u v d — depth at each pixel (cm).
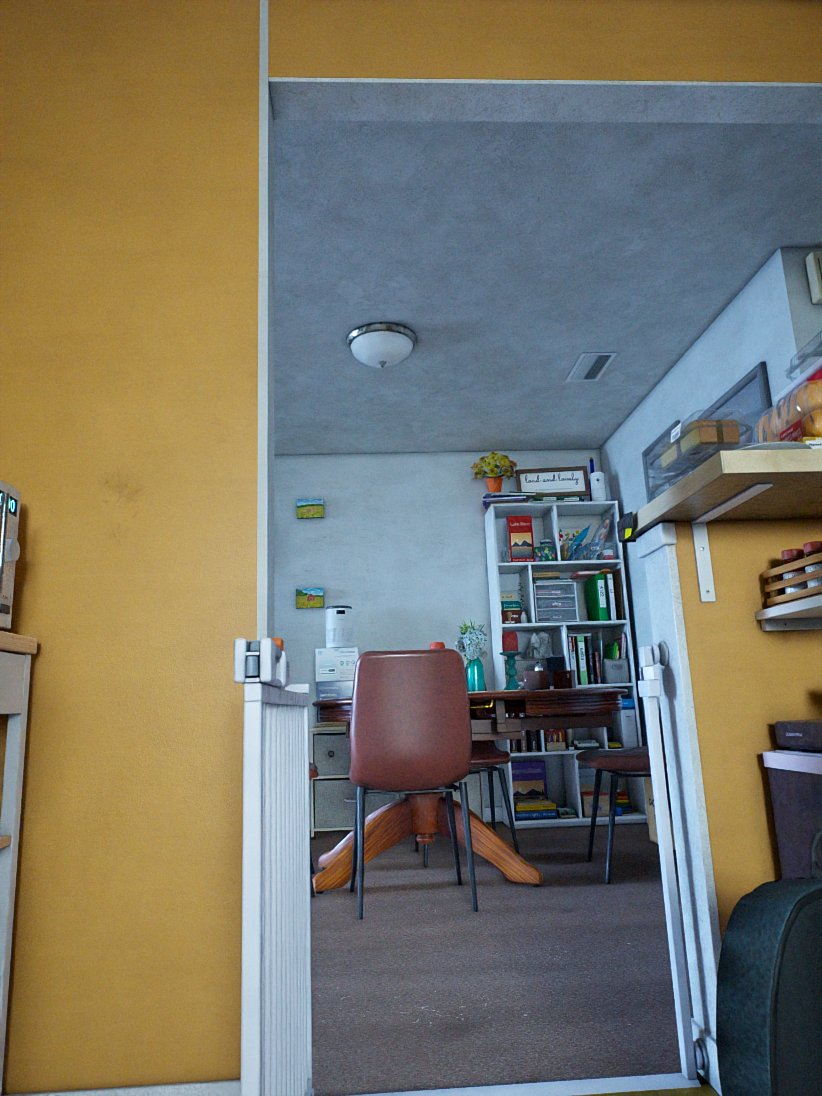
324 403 427.8
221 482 154.1
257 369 159.8
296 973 120.5
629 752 342.0
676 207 268.8
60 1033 131.3
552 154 240.5
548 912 259.3
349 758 435.7
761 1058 73.1
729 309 336.3
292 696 119.9
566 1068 148.2
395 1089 142.5
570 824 437.1
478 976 200.5
